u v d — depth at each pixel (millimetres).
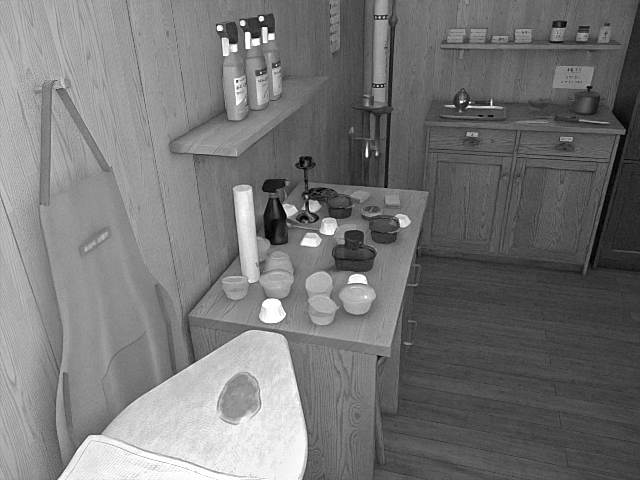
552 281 3115
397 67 3404
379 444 1960
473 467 1986
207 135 1340
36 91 879
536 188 3015
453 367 2475
